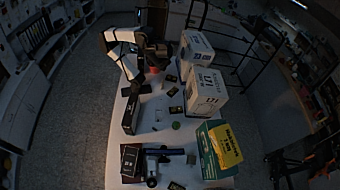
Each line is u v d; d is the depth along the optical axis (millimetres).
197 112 675
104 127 1364
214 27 2212
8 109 627
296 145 1457
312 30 1407
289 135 1003
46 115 1271
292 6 1807
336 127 859
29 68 954
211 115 706
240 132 1546
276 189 916
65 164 1002
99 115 1440
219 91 574
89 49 2190
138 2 1388
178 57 917
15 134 695
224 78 2155
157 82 864
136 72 665
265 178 1138
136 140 618
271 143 1288
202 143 582
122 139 609
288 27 2277
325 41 999
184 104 768
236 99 1897
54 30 1557
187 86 735
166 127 683
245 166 1256
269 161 1203
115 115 682
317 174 434
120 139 607
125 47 2314
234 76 2247
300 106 887
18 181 582
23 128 852
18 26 786
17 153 788
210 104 602
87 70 1848
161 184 504
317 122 668
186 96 737
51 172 886
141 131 651
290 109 1041
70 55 2039
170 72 939
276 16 2638
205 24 2170
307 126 753
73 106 1442
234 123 1623
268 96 1449
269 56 1363
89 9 2523
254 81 1760
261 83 1598
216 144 471
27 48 906
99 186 967
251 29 1841
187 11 1954
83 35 2433
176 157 592
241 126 1605
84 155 1125
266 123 1450
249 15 3389
